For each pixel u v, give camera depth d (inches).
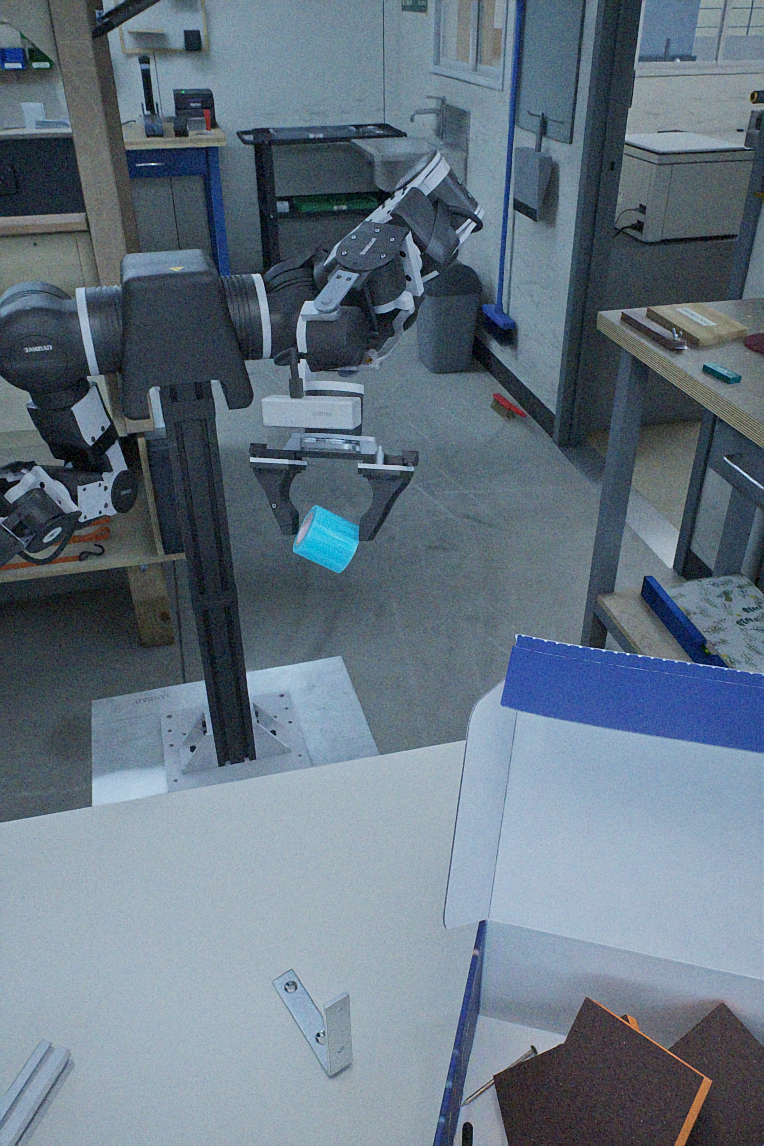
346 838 35.69
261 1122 26.78
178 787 53.80
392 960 31.21
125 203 118.98
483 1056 28.34
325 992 30.23
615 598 89.54
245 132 189.60
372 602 102.89
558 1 117.05
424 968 30.95
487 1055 28.36
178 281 38.28
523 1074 26.27
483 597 103.62
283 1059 28.35
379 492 33.92
